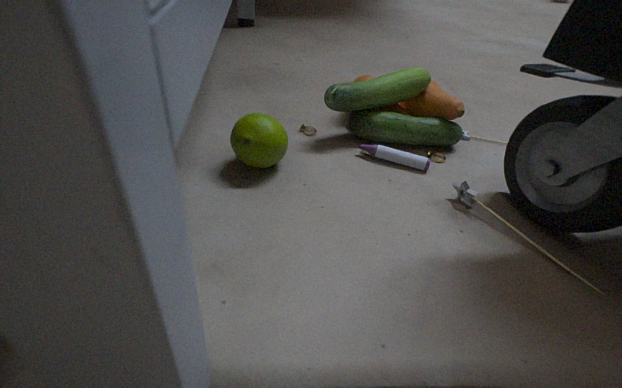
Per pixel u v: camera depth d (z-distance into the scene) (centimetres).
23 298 9.7
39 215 8.0
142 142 9.1
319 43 88.8
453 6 150.3
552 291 32.2
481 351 26.9
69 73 6.1
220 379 23.6
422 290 30.9
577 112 33.2
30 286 9.4
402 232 36.5
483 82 76.3
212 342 25.5
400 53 88.2
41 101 6.4
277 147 39.7
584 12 27.1
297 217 36.8
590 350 28.1
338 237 35.0
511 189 41.0
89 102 6.5
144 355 12.1
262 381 23.7
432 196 42.0
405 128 48.4
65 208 7.9
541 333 28.7
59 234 8.4
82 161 7.2
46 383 12.5
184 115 13.7
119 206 8.0
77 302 10.0
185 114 13.9
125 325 10.9
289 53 80.2
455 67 83.1
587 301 31.7
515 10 154.2
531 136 38.3
